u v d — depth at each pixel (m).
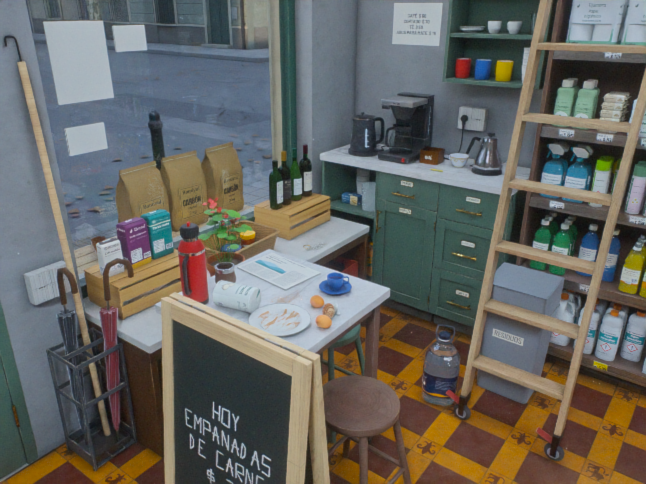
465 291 3.046
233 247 2.340
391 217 3.187
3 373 2.126
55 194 2.059
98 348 2.377
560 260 2.188
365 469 1.872
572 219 2.799
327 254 2.962
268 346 1.422
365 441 1.853
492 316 2.579
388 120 3.475
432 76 3.214
